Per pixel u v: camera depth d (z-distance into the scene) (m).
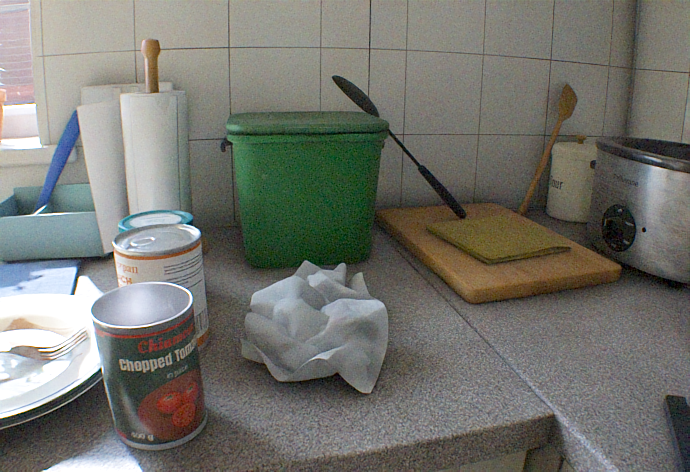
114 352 0.331
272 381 0.454
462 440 0.390
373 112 0.804
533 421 0.405
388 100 0.900
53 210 0.761
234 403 0.420
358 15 0.842
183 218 0.594
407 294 0.639
